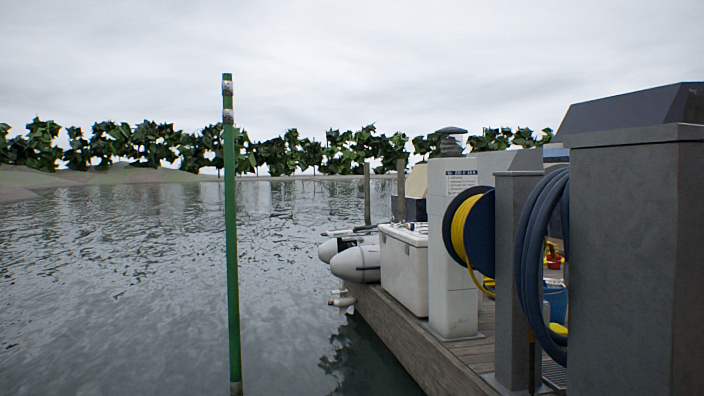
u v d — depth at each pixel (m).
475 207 2.378
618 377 1.509
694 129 1.268
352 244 4.718
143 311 5.381
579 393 1.696
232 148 3.232
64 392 3.354
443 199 2.950
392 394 3.291
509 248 2.240
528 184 2.219
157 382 3.526
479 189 2.659
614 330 1.524
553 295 3.174
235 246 3.272
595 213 1.599
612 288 1.530
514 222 2.214
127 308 5.507
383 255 4.151
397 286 3.804
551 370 2.412
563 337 1.957
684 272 1.303
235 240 3.271
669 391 1.318
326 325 4.811
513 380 2.255
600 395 1.590
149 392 3.361
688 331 1.316
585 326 1.660
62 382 3.520
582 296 1.673
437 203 3.044
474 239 2.386
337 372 3.674
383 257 4.155
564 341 1.952
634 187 1.429
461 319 3.001
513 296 2.232
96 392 3.358
